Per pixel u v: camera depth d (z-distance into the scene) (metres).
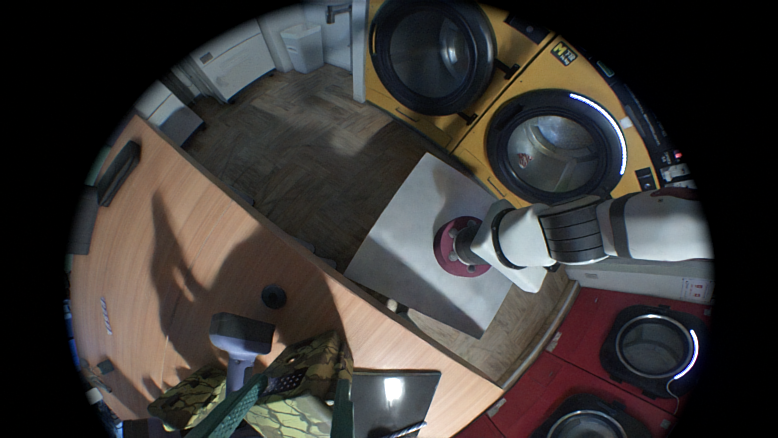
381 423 0.285
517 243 0.200
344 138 0.860
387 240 0.391
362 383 0.263
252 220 0.209
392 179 0.953
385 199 0.967
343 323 0.253
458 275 0.396
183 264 0.194
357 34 0.277
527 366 1.252
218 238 0.203
